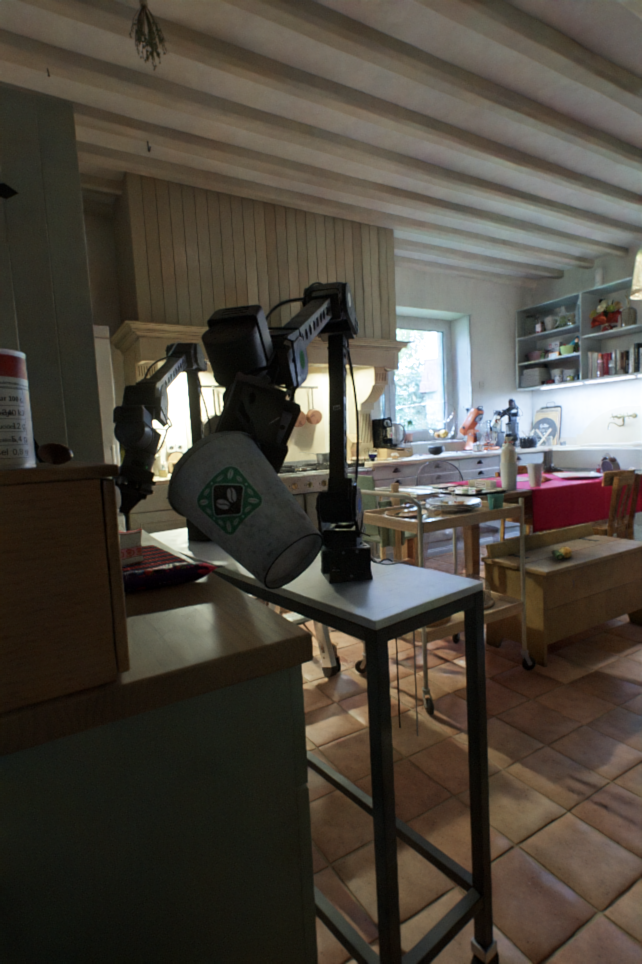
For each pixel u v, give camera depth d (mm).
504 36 2178
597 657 2418
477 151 3044
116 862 499
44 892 468
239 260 3577
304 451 4571
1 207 1323
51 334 1390
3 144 1319
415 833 1151
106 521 482
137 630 628
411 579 993
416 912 1182
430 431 5590
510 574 2457
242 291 3598
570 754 1715
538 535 2751
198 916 545
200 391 1486
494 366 5809
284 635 587
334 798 1561
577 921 1142
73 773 475
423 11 2120
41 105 1354
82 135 2825
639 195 3912
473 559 2802
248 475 392
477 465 4827
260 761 574
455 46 2318
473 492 2917
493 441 5262
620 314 5204
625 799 1499
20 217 1344
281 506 382
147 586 796
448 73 2418
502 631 2530
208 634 603
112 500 483
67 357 1410
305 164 3223
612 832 1382
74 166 1396
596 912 1164
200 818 541
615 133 3078
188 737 530
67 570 466
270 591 1020
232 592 768
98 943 494
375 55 2244
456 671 2345
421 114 2786
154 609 707
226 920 562
